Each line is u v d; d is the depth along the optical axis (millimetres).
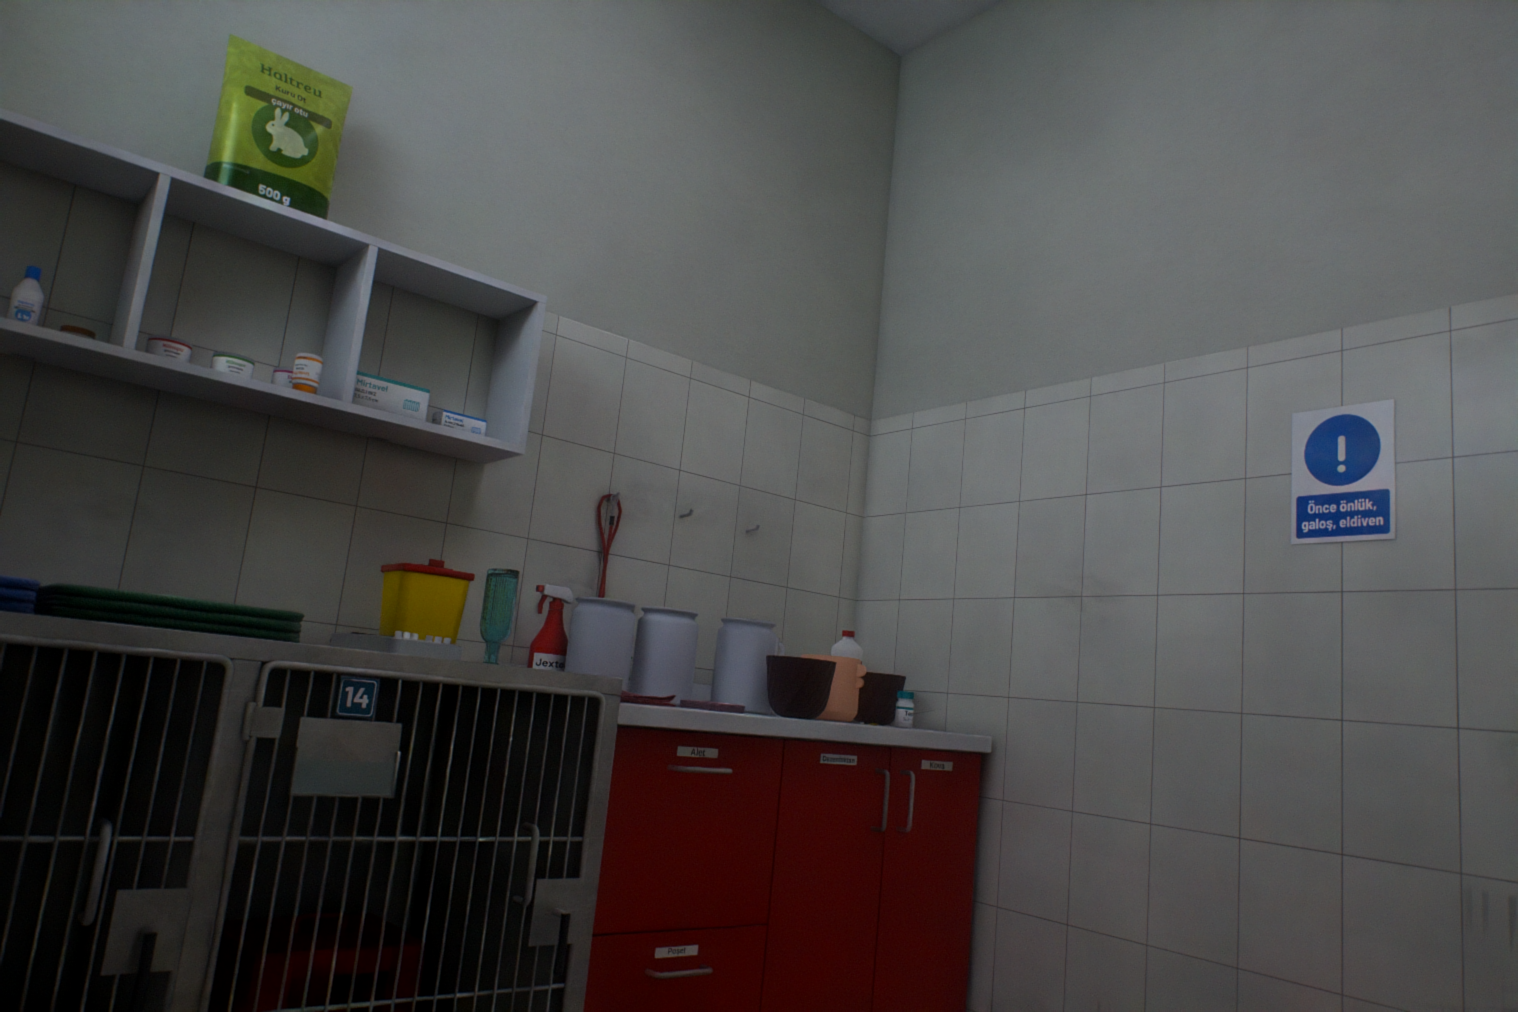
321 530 2238
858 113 3380
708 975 2142
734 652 2510
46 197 1976
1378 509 2119
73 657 1931
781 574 3019
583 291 2694
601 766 1813
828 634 3113
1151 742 2394
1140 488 2537
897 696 2770
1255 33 2543
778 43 3186
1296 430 2275
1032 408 2829
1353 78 2338
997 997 2571
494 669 1706
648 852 2077
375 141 2386
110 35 2071
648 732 2099
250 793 2097
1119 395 2631
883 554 3147
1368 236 2247
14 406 1920
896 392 3247
